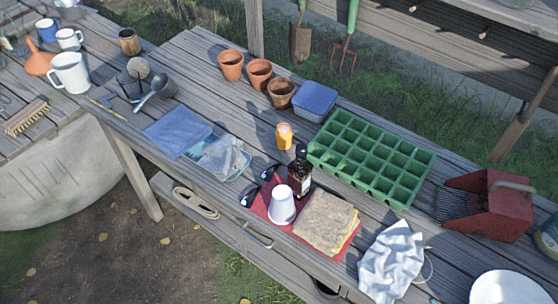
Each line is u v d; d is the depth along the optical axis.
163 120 1.286
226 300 1.751
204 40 1.555
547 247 1.015
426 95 2.548
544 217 1.110
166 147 1.216
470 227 1.047
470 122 2.434
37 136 1.572
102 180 2.000
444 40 0.971
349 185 1.160
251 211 1.097
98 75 1.791
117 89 1.379
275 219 1.066
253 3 1.311
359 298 0.987
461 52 0.965
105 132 1.460
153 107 1.331
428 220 1.096
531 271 1.017
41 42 1.923
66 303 1.727
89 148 1.832
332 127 1.259
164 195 1.797
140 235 1.929
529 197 0.990
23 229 1.931
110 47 1.912
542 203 1.138
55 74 1.788
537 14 0.746
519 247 1.053
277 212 1.039
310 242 1.011
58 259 1.845
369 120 1.319
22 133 1.609
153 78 1.331
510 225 0.993
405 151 1.221
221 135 1.264
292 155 1.222
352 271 1.003
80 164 1.833
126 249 1.885
